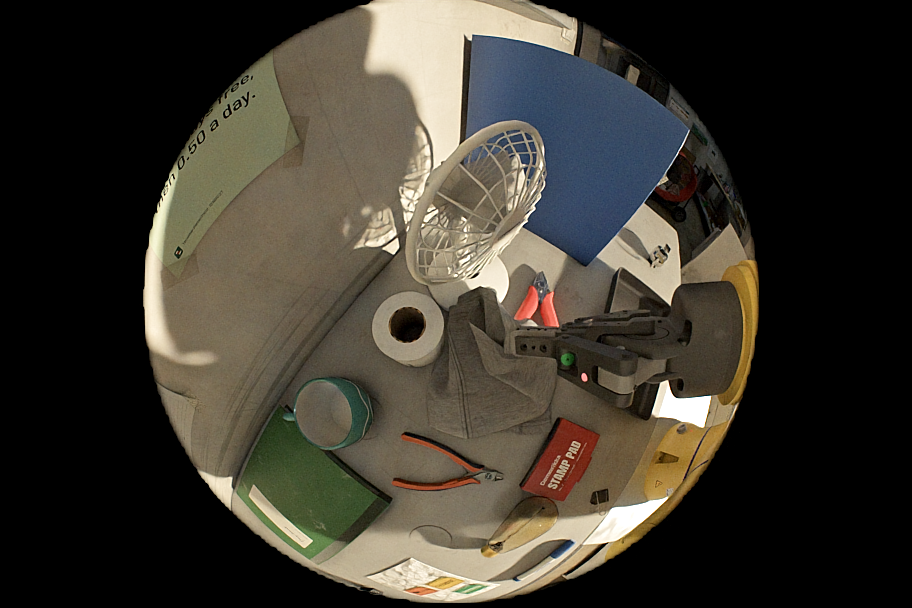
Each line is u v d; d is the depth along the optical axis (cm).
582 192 26.3
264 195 12.9
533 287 33.4
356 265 29.7
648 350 8.2
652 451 24.0
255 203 12.5
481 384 27.1
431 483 23.0
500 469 24.0
